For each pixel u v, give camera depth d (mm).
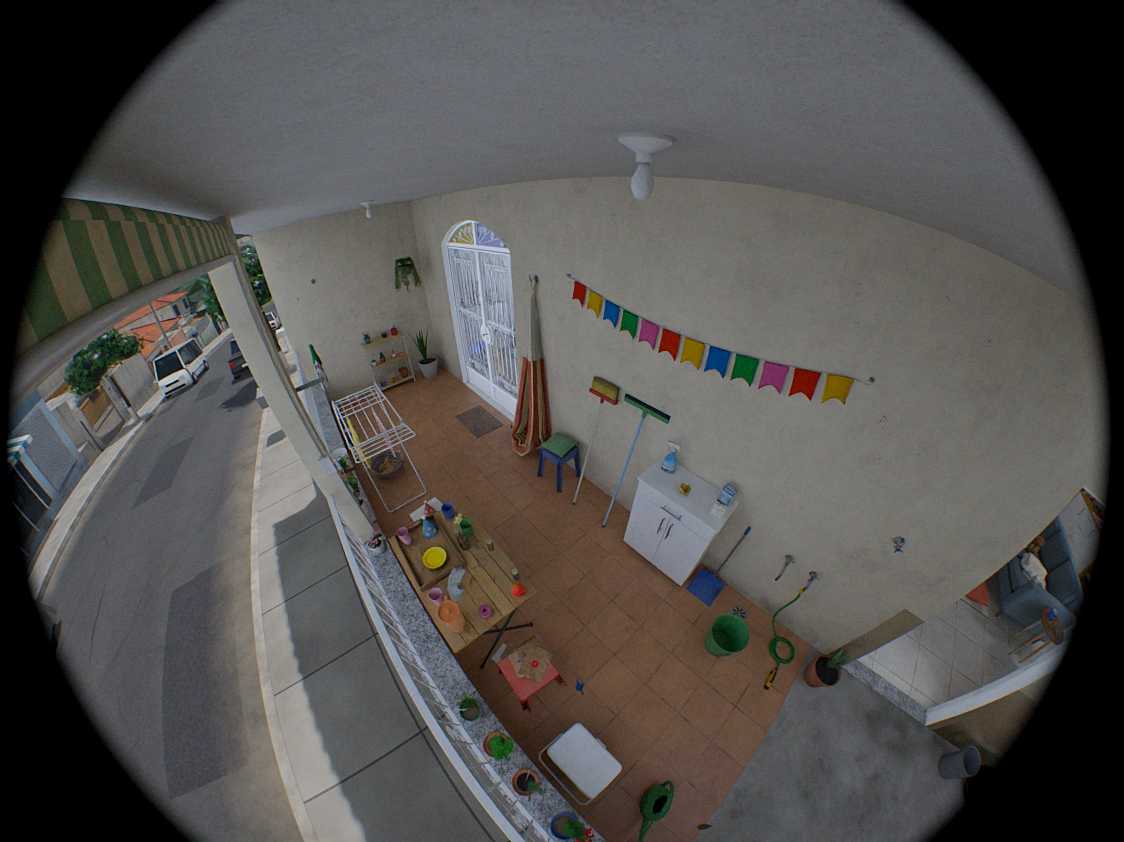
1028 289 483
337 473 1811
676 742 1539
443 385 4906
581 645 2089
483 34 183
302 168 568
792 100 250
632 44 202
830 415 1357
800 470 1596
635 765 1450
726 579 2399
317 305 3642
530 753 1523
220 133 218
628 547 2739
